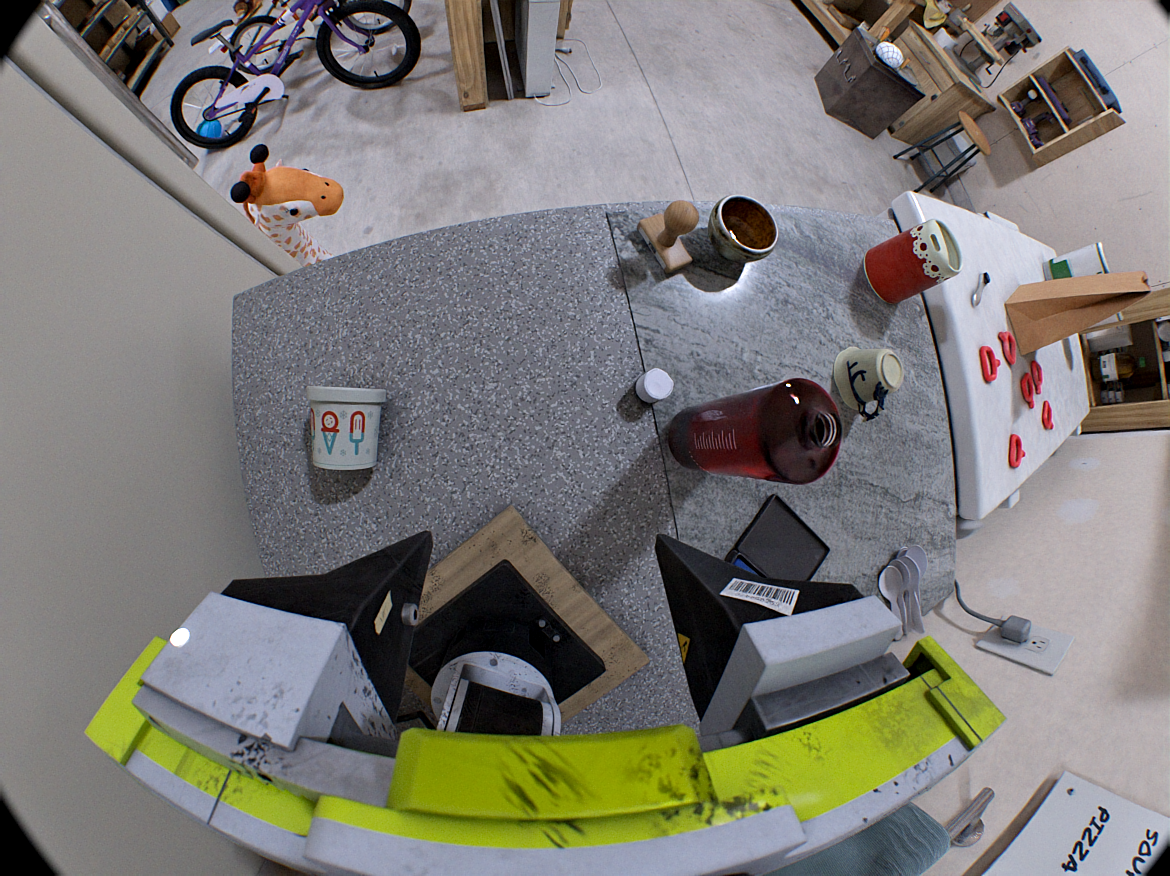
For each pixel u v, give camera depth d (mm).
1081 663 161
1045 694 170
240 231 348
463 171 1243
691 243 382
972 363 462
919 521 424
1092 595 225
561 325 358
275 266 452
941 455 438
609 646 335
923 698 51
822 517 393
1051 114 681
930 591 428
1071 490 495
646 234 359
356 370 324
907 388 428
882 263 391
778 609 74
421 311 337
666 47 1438
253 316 304
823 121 1578
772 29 1611
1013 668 237
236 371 299
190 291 262
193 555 234
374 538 320
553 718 191
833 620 66
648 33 1429
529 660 257
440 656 296
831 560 394
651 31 1434
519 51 1213
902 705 51
